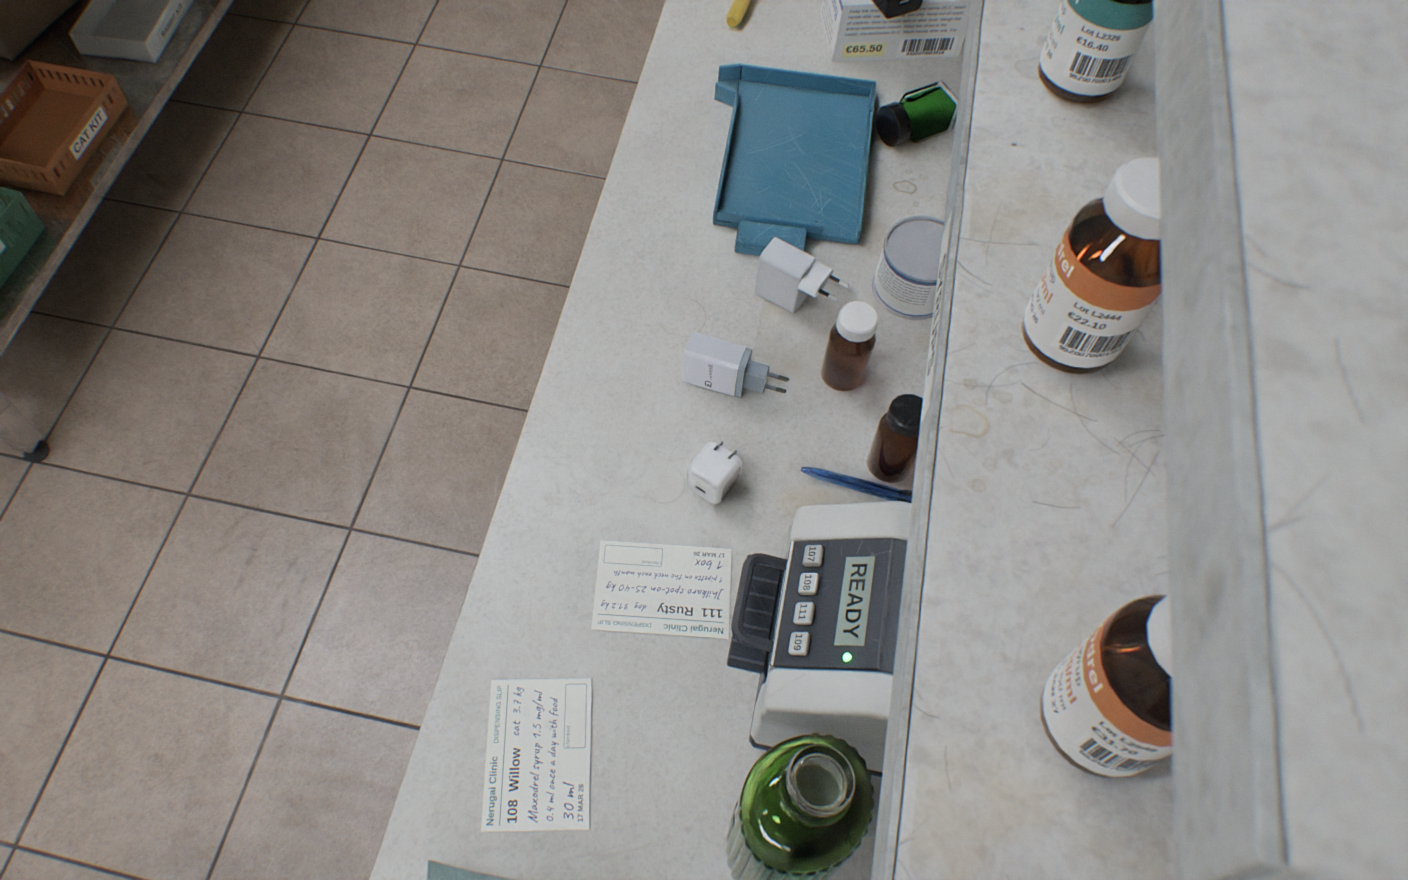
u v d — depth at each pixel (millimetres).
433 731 754
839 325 845
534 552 825
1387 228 186
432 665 1702
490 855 714
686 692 772
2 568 1769
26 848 1550
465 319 2050
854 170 1028
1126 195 405
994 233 526
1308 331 174
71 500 1836
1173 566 175
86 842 1555
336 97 2347
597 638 791
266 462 1882
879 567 682
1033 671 414
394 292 2079
